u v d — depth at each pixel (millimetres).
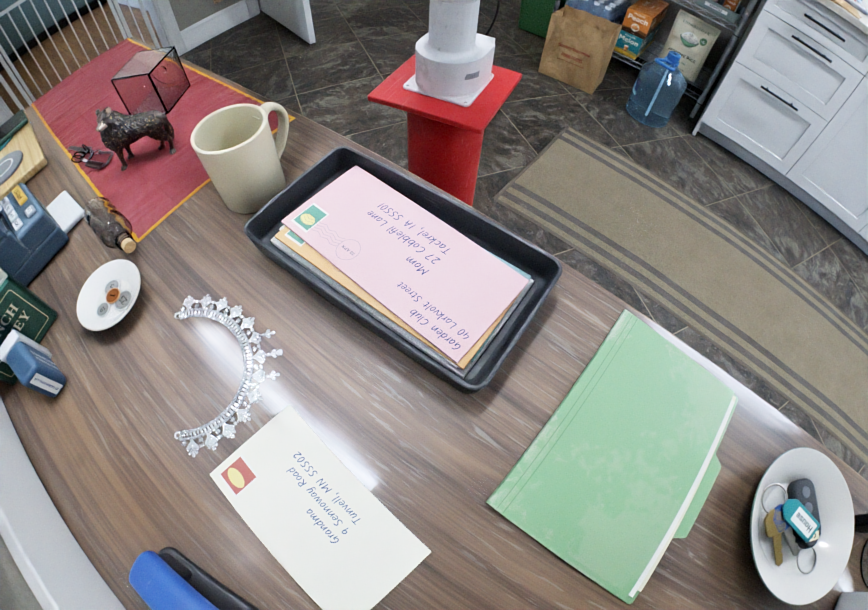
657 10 1628
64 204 409
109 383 322
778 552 261
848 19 890
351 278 364
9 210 336
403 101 666
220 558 265
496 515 297
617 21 1810
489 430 329
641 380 351
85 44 2156
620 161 1599
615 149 1641
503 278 372
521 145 1602
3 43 1966
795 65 1187
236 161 351
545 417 336
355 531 283
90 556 246
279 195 391
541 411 339
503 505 297
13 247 322
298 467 303
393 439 322
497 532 291
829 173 1380
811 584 242
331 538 279
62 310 352
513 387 348
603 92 1858
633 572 272
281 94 1718
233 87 537
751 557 277
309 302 375
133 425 306
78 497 268
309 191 424
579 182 1517
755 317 1279
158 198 428
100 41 2151
